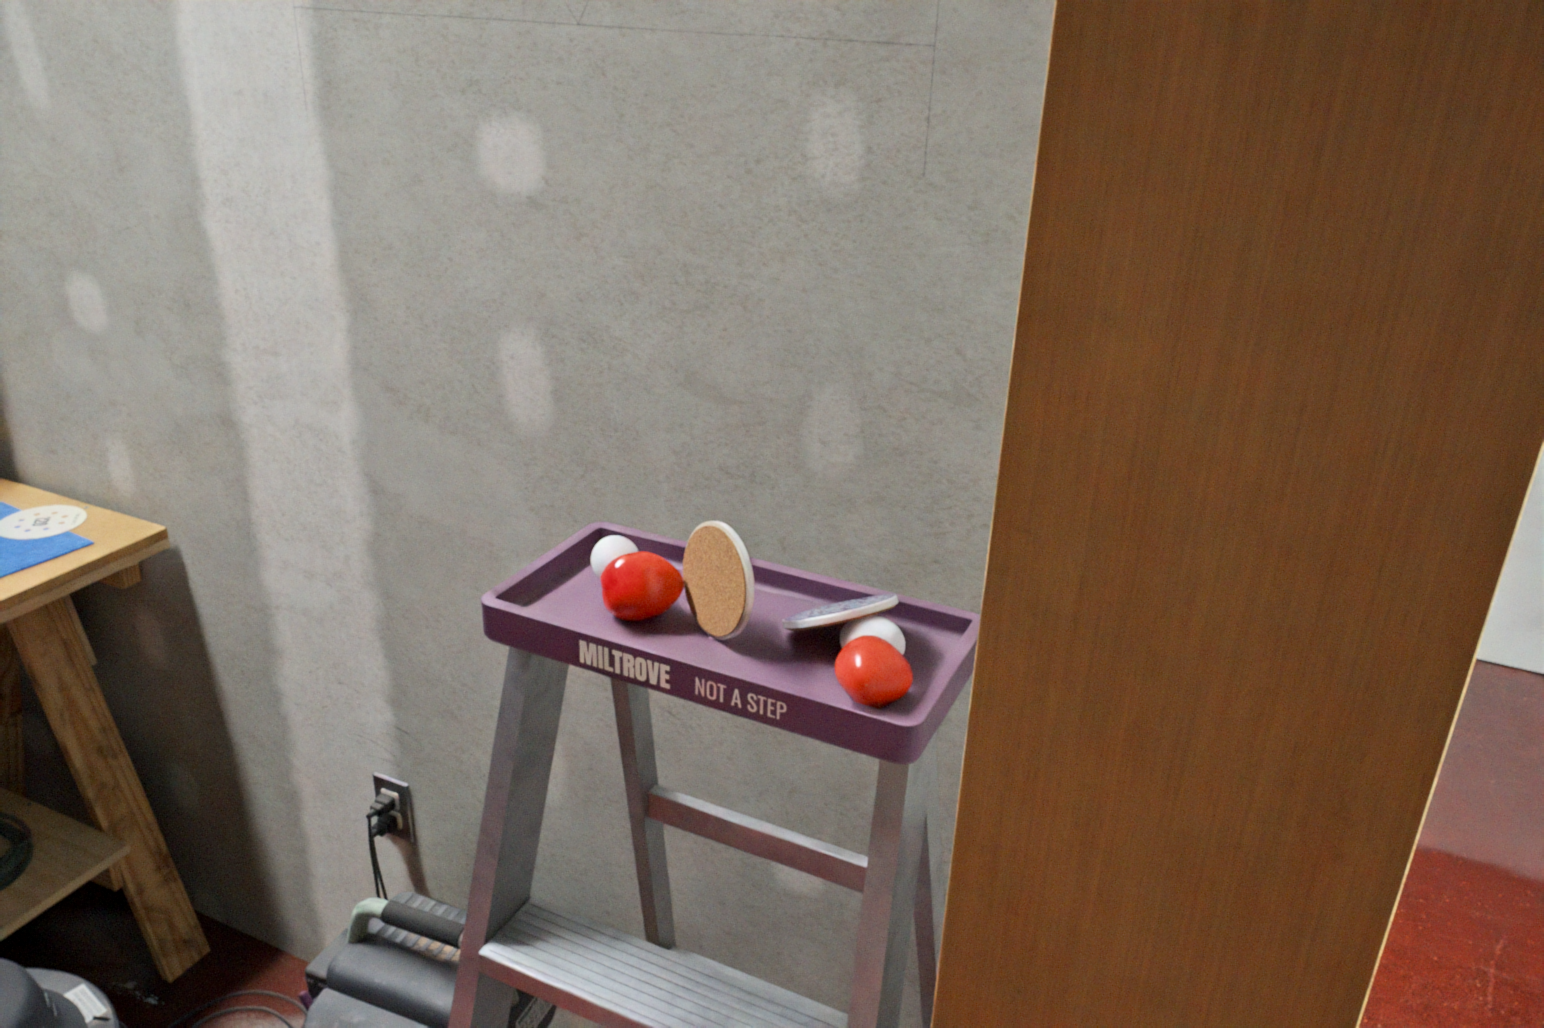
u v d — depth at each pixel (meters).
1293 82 0.354
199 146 1.606
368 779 1.952
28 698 2.328
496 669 1.725
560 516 1.566
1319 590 0.404
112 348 1.837
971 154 1.166
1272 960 0.463
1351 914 0.442
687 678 0.956
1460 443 0.369
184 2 1.527
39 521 1.910
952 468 1.296
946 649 1.021
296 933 2.216
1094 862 0.482
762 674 0.976
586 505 1.540
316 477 1.743
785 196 1.266
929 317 1.245
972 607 1.348
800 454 1.373
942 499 1.315
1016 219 1.170
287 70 1.495
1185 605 0.426
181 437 1.843
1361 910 0.440
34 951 2.239
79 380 1.901
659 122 1.299
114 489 1.965
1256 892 0.456
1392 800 0.420
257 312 1.673
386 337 1.585
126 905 2.351
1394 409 0.374
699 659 0.954
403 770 1.903
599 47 1.298
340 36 1.441
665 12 1.250
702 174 1.299
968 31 1.126
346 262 1.568
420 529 1.689
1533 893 2.512
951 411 1.273
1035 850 0.493
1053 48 0.379
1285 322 0.378
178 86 1.584
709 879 1.691
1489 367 0.358
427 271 1.514
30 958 2.223
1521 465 0.364
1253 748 0.435
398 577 1.745
